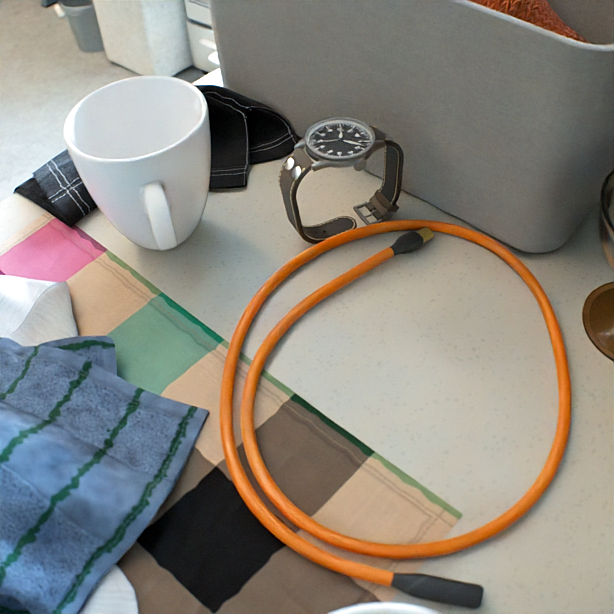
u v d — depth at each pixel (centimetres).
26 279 41.5
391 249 40.9
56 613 27.2
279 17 42.4
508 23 31.4
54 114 212.5
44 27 255.5
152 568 29.6
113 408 34.5
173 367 36.9
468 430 33.8
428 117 39.4
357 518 30.9
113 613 27.9
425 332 37.9
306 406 35.0
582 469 31.9
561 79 31.4
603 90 31.4
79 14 222.1
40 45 245.3
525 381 35.5
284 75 45.9
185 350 37.7
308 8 40.2
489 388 35.3
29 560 27.9
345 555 29.8
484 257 41.4
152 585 29.1
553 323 37.1
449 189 42.0
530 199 37.9
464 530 30.3
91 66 231.2
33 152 199.6
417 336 37.7
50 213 45.4
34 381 34.2
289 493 31.9
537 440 33.1
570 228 40.3
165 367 37.0
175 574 29.4
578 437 33.1
